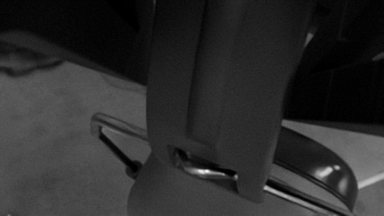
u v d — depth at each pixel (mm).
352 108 58
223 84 76
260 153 80
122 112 371
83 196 334
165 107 86
